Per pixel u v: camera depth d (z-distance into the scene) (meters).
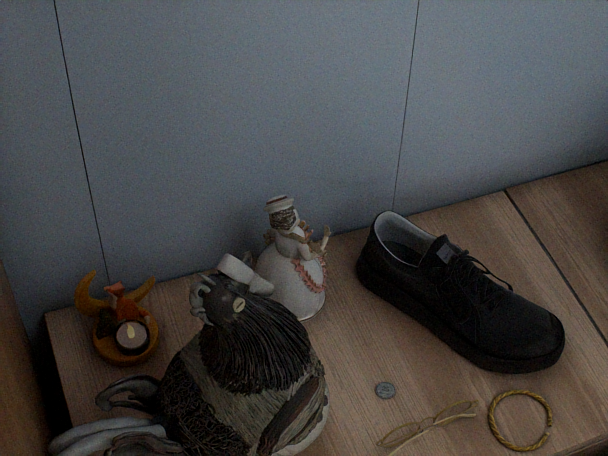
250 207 1.249
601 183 1.425
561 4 1.176
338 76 1.134
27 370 1.074
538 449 1.124
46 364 1.337
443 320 1.214
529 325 1.177
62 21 0.940
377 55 1.131
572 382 1.188
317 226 1.327
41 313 1.253
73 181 1.104
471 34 1.160
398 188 1.330
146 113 1.070
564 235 1.354
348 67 1.129
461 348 1.203
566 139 1.388
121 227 1.189
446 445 1.127
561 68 1.267
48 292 1.228
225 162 1.172
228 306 0.899
